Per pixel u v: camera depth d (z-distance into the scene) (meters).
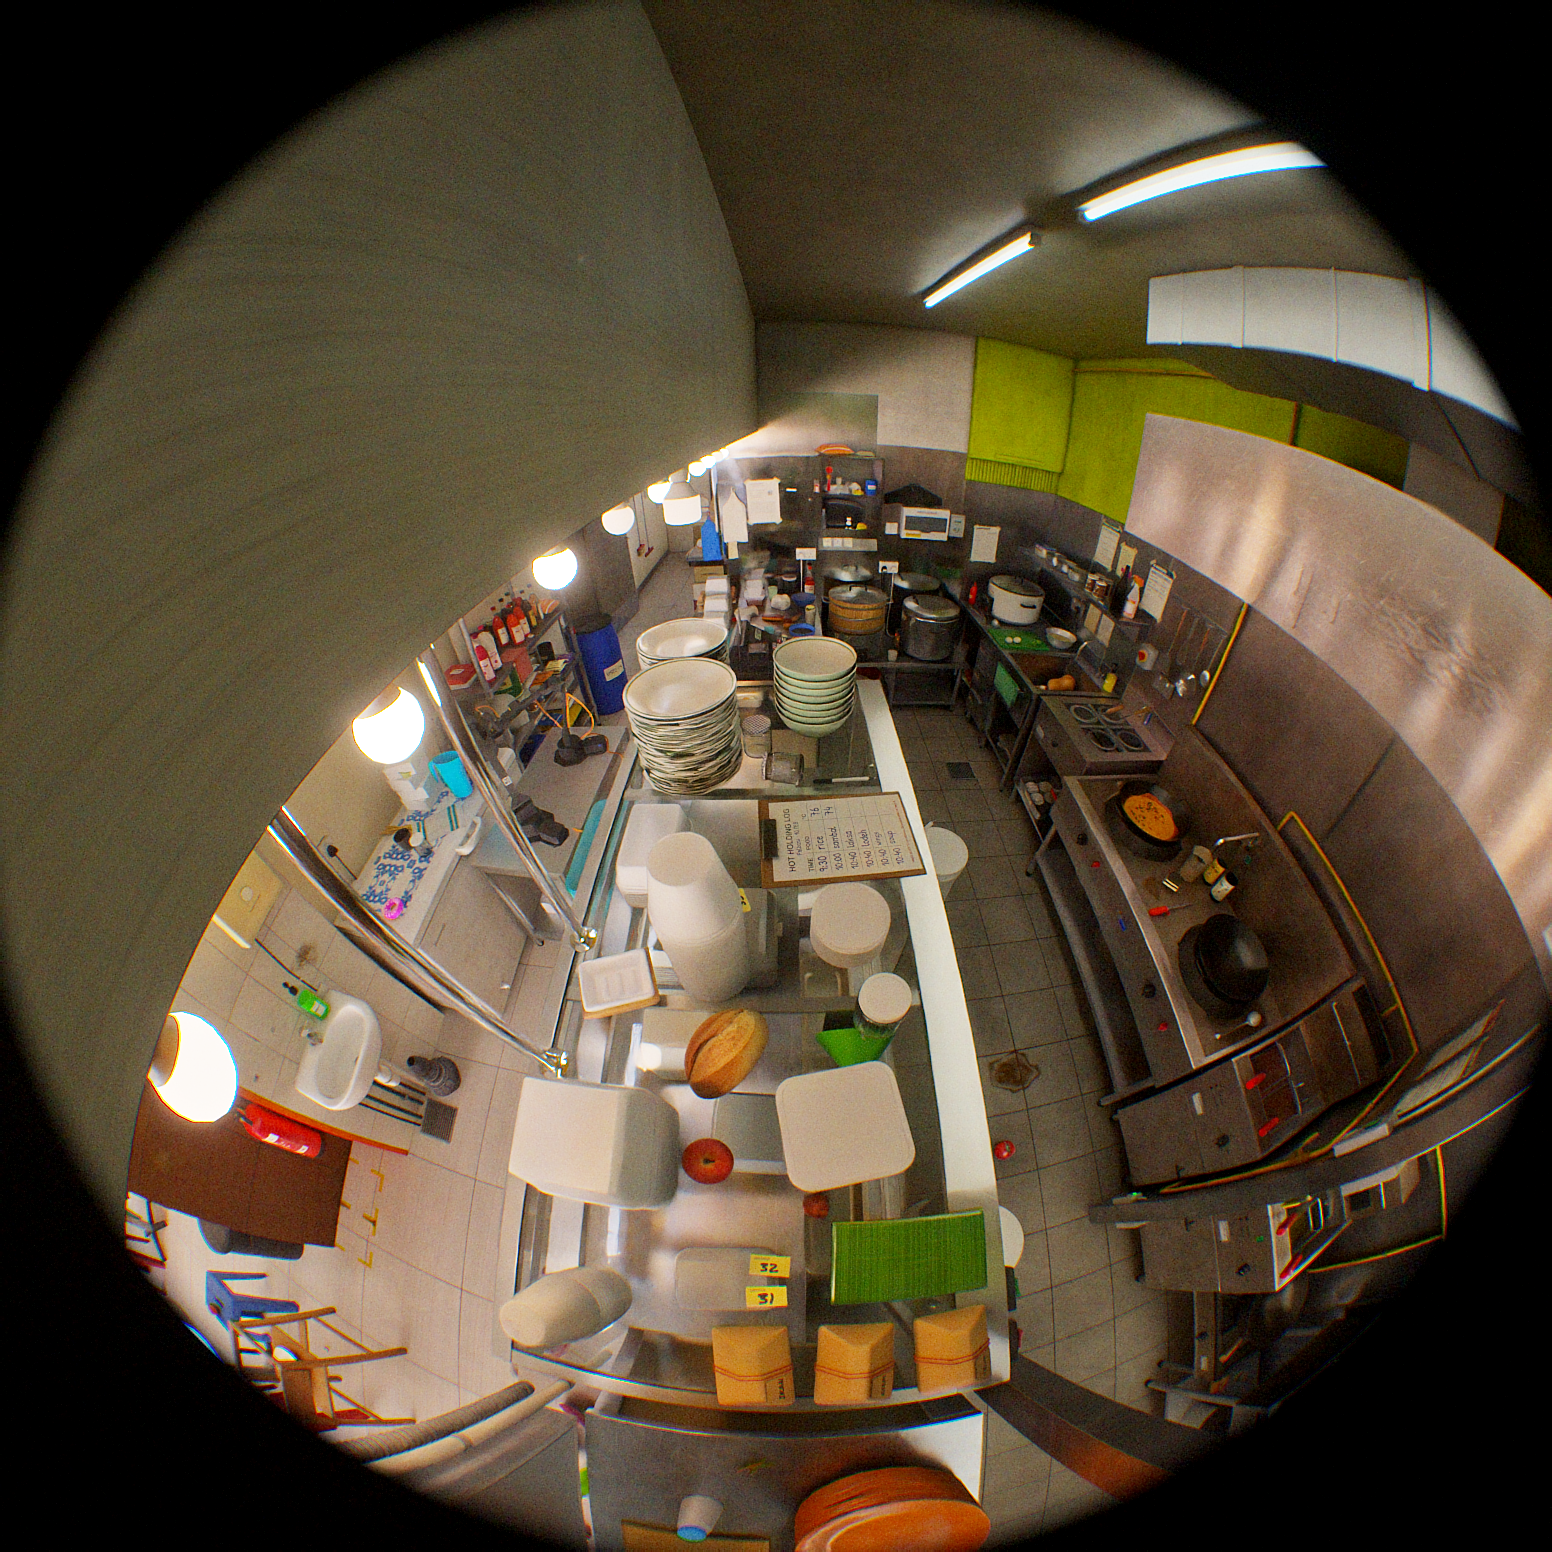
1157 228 0.368
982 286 1.243
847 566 3.467
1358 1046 0.576
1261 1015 1.062
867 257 1.112
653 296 0.398
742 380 1.581
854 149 0.410
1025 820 2.920
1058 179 0.348
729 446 2.851
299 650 0.102
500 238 0.124
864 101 0.232
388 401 0.112
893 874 0.848
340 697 0.123
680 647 1.148
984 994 2.062
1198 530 0.955
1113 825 1.846
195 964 0.611
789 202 0.695
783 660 1.102
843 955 0.687
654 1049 0.704
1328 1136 0.426
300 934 1.119
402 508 0.141
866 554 3.396
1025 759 2.852
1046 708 2.488
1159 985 1.281
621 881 0.765
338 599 0.117
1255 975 1.133
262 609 0.083
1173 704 2.049
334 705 0.121
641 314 0.374
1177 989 1.229
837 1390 0.210
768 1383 0.219
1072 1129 1.478
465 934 1.757
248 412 0.051
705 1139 0.479
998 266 0.986
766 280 1.430
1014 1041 1.857
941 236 0.835
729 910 0.554
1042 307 1.316
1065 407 2.424
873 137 0.354
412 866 1.652
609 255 0.256
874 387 2.543
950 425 2.689
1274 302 0.296
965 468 2.899
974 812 2.995
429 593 0.169
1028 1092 1.657
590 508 0.341
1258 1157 0.607
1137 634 2.305
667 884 0.494
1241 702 1.543
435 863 1.674
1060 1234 1.114
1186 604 1.841
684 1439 0.173
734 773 1.017
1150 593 2.125
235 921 0.747
